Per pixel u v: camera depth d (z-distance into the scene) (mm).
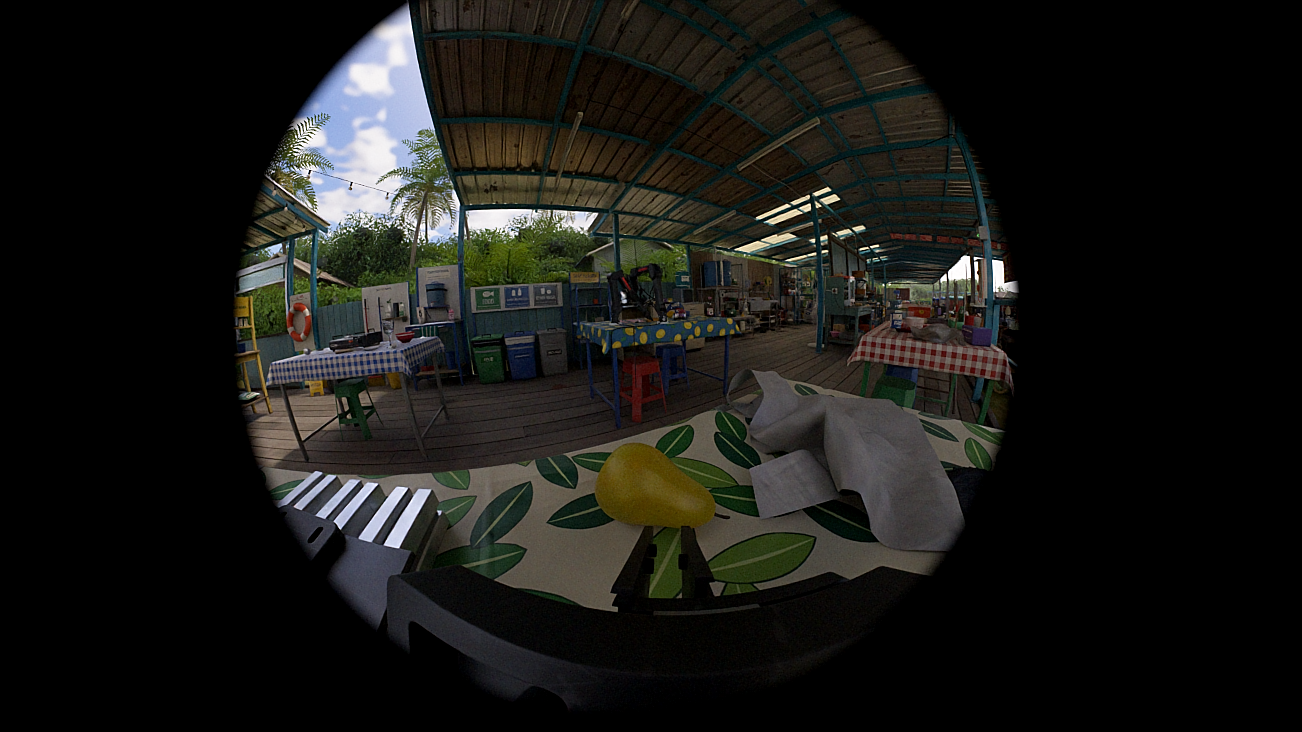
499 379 2740
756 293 7101
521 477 210
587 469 230
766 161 2544
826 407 168
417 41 502
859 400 282
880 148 1444
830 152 2045
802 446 195
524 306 3255
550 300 3411
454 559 100
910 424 169
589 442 1492
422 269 2563
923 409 1038
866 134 1427
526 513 162
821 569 79
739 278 6647
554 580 102
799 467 151
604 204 3802
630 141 2290
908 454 136
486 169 2325
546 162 2313
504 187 2838
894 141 1267
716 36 898
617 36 985
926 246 4059
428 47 631
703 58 1157
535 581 99
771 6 529
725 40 931
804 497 131
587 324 2015
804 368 2628
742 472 203
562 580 103
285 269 1358
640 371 1759
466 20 562
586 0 648
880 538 74
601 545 135
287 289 1426
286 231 1303
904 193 2174
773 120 1762
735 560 109
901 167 1620
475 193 2751
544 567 112
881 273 10811
